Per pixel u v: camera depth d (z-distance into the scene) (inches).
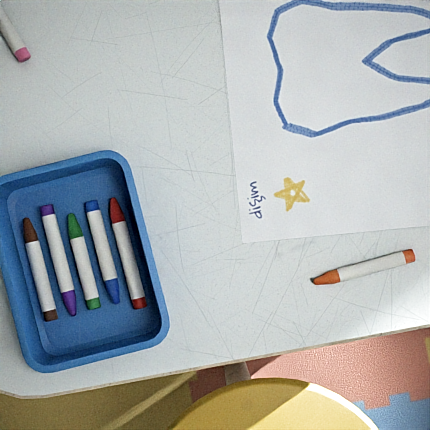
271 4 28.60
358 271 27.92
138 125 28.47
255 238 28.35
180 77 28.53
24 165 28.42
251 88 28.51
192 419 36.38
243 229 28.36
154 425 47.70
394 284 28.33
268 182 28.42
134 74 28.53
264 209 28.39
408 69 28.55
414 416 47.76
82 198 28.31
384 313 28.30
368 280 28.33
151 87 28.52
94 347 27.86
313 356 47.85
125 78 28.52
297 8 28.60
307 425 36.39
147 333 27.97
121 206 28.31
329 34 28.58
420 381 47.83
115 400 47.73
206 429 36.37
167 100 28.50
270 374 47.81
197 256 28.34
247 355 28.24
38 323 28.06
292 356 47.85
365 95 28.52
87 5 28.60
